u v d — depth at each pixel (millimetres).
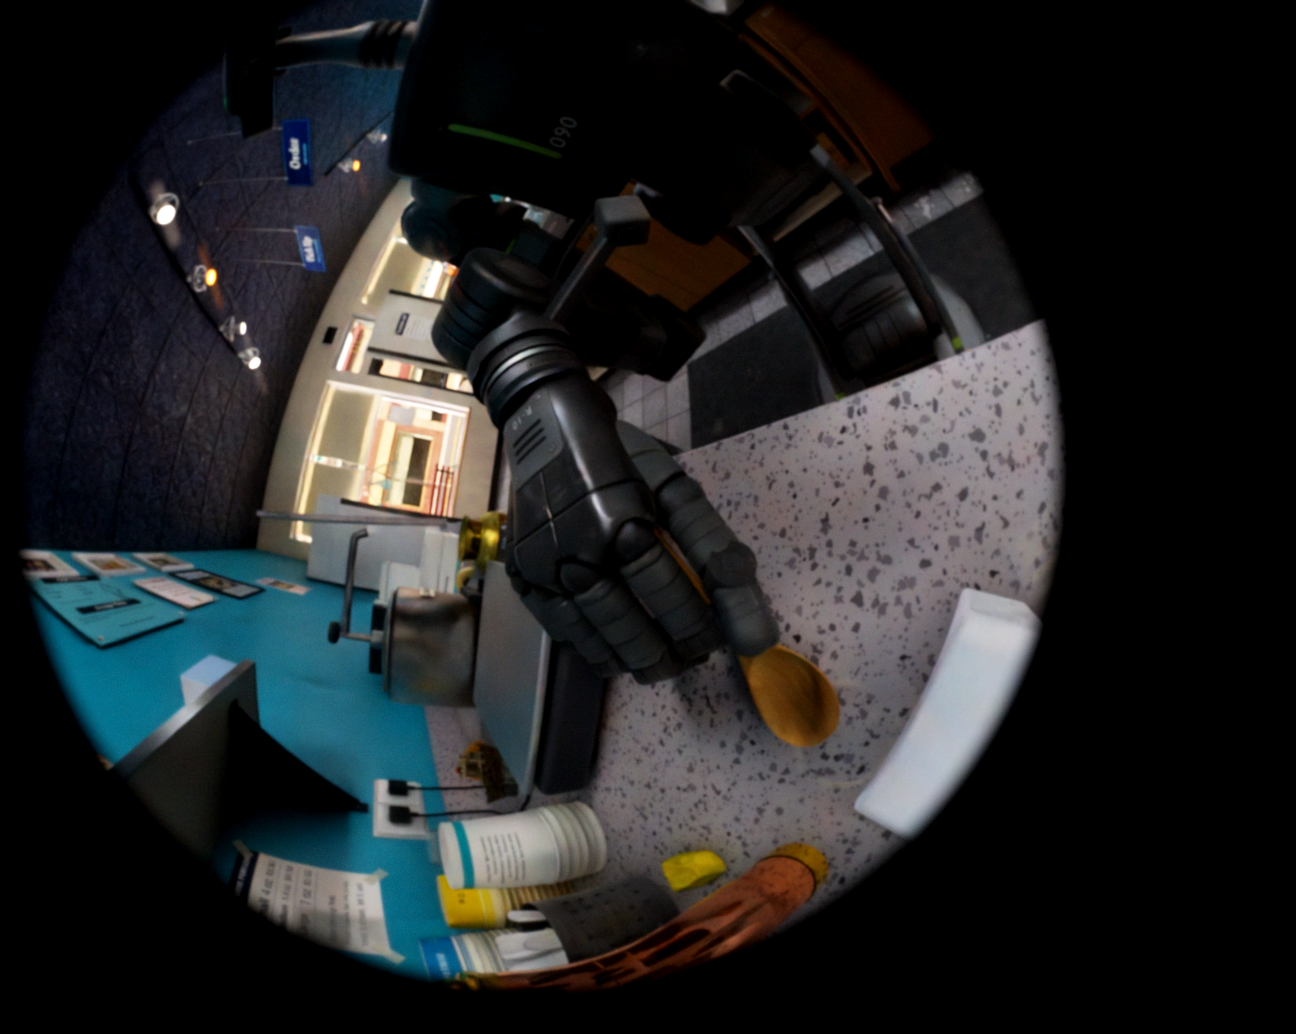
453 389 4874
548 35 114
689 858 114
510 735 285
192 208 997
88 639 278
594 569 114
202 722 236
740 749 143
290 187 2037
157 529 1489
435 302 2528
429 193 284
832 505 141
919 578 84
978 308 298
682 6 67
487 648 412
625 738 242
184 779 137
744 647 82
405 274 5005
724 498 219
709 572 98
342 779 443
